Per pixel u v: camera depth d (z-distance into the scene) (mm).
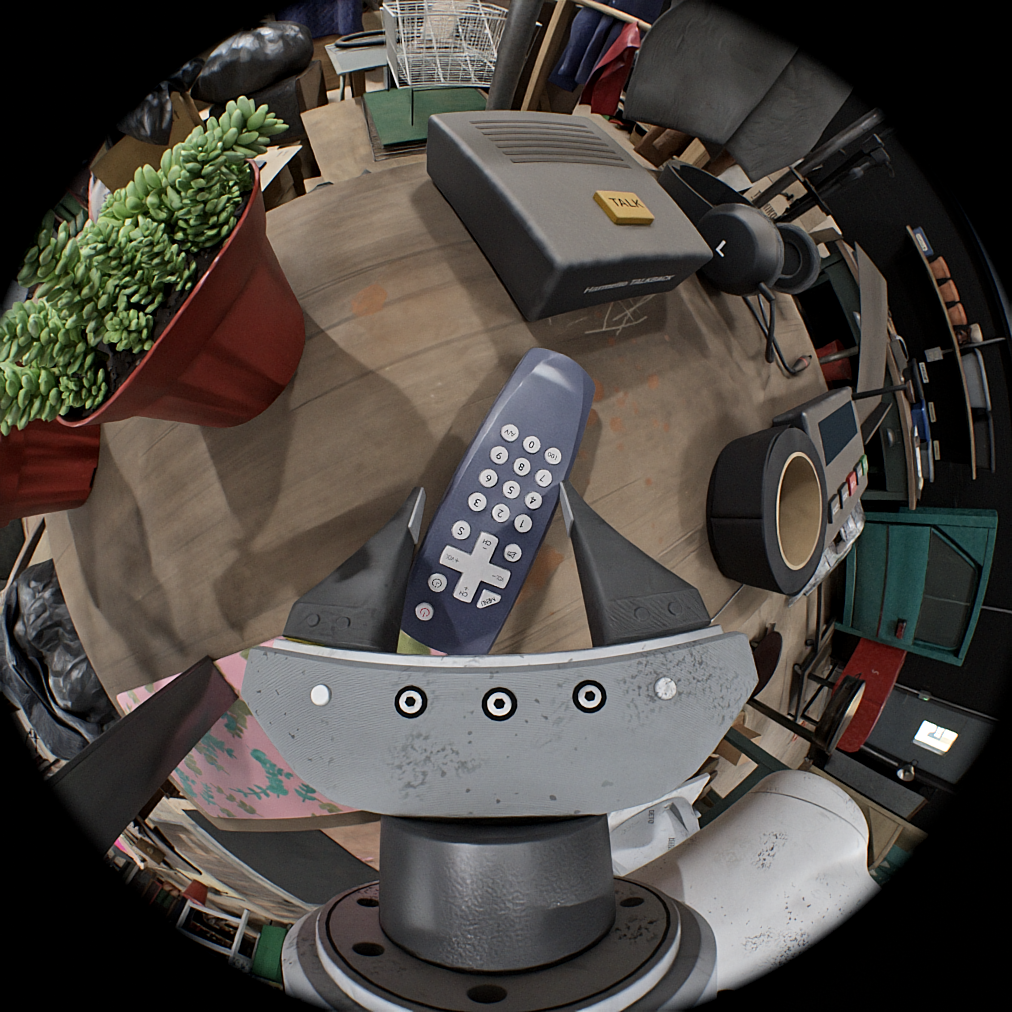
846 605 1332
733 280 153
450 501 121
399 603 95
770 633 1298
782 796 70
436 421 144
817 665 1682
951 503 569
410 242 138
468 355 147
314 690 56
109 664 85
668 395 173
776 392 205
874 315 222
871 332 230
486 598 123
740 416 190
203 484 116
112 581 93
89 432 78
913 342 584
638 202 104
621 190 107
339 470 135
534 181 97
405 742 51
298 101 317
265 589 126
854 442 192
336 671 62
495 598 124
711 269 164
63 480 59
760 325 196
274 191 556
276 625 127
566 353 158
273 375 109
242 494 123
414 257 139
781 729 1605
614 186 107
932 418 619
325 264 127
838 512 170
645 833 255
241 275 56
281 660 62
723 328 188
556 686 60
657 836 244
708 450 181
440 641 120
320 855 802
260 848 702
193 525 115
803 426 165
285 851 747
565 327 158
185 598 112
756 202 416
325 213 124
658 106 165
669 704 54
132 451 100
